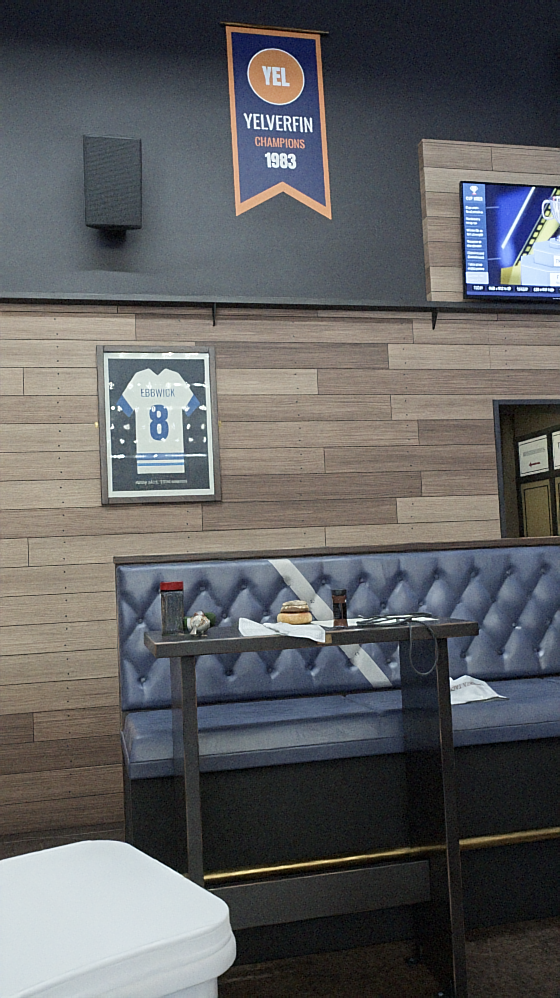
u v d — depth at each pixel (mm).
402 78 4922
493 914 2893
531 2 5148
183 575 3130
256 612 3170
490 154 4936
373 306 4678
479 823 2904
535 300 4835
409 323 4804
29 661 4226
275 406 4597
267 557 3277
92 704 4278
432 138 4938
